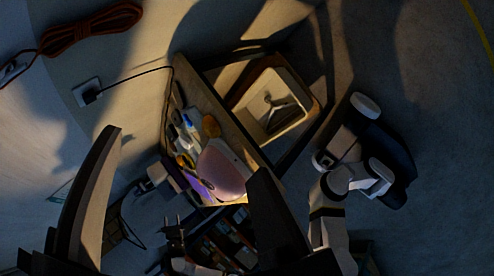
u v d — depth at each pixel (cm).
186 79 49.3
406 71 61.7
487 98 24.6
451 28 28.9
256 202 9.7
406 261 107.5
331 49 85.1
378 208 113.0
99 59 26.3
